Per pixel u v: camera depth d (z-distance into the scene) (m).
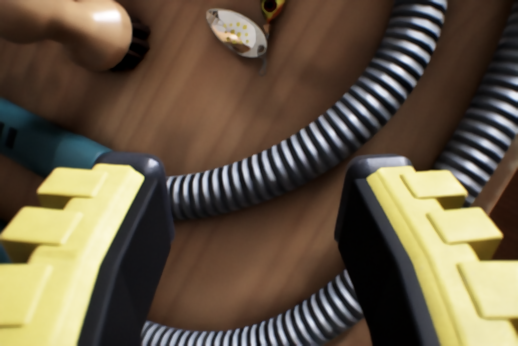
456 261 0.053
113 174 0.066
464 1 0.168
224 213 0.205
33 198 0.237
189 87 0.204
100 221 0.057
